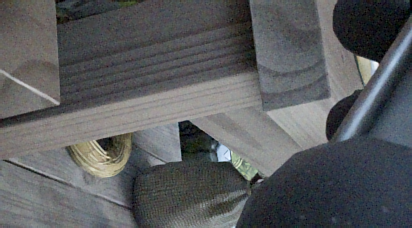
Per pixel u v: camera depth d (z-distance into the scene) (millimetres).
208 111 480
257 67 426
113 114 469
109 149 1575
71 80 464
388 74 71
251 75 433
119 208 1623
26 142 500
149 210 1660
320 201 61
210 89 446
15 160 1302
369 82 71
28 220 1302
